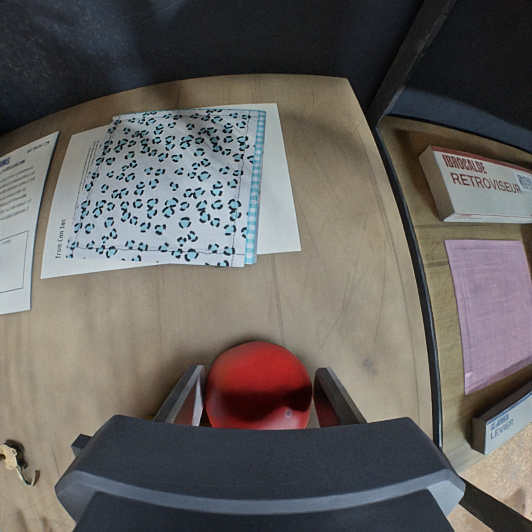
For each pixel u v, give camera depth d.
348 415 0.079
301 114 0.218
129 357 0.155
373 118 0.274
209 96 0.215
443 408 0.206
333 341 0.173
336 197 0.199
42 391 0.138
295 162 0.203
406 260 0.193
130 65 0.185
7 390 0.131
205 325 0.166
